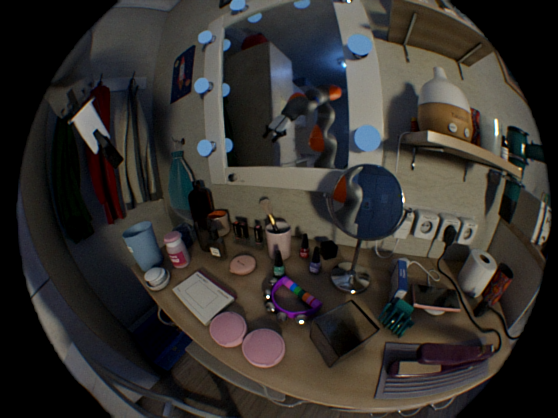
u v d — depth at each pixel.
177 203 0.683
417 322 0.209
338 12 0.186
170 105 0.614
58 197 0.190
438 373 0.077
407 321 0.186
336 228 0.504
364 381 0.138
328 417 0.307
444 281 0.277
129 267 0.711
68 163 0.229
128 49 0.288
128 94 0.454
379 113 0.297
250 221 0.654
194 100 0.540
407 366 0.123
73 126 0.220
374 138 0.276
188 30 0.375
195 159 0.664
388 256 0.394
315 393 0.136
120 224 0.659
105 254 0.549
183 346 0.683
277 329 0.260
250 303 0.319
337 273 0.378
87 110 0.084
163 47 0.469
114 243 0.617
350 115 0.330
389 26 0.141
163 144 0.750
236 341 0.218
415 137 0.207
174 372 0.484
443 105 0.136
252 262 0.429
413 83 0.238
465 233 0.272
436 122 0.162
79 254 0.364
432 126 0.174
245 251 0.503
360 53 0.216
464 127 0.123
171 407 0.210
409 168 0.340
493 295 0.115
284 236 0.423
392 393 0.095
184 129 0.628
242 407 0.379
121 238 0.667
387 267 0.386
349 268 0.385
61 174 0.197
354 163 0.375
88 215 0.398
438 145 0.170
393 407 0.069
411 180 0.349
